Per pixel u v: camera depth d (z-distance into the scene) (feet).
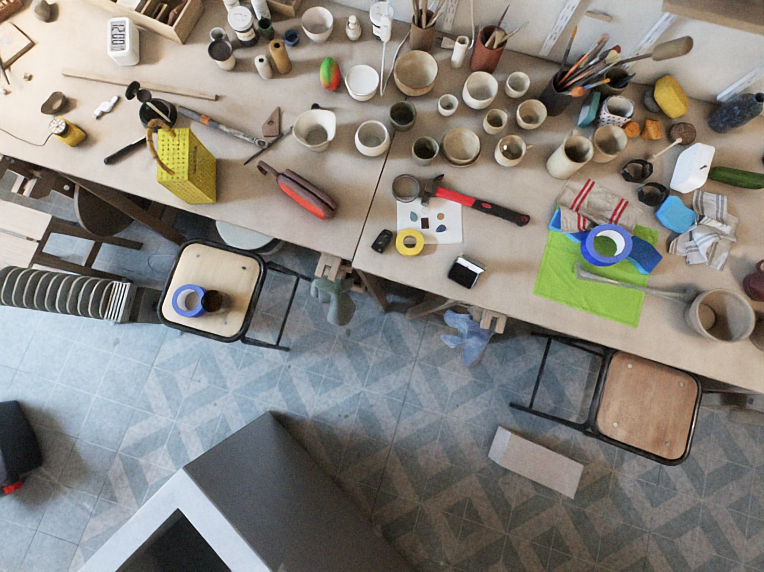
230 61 3.590
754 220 3.461
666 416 3.940
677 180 3.435
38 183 4.049
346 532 4.674
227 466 3.783
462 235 3.436
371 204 3.563
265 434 5.039
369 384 5.897
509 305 3.329
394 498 5.620
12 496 5.630
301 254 6.250
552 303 3.332
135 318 4.321
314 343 6.004
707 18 2.368
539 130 3.613
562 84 3.471
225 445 4.057
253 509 3.569
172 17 3.721
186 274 4.192
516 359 5.963
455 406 5.842
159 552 4.485
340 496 5.380
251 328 6.044
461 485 5.651
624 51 3.432
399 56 3.748
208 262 4.215
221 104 3.658
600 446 5.746
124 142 3.590
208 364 5.948
